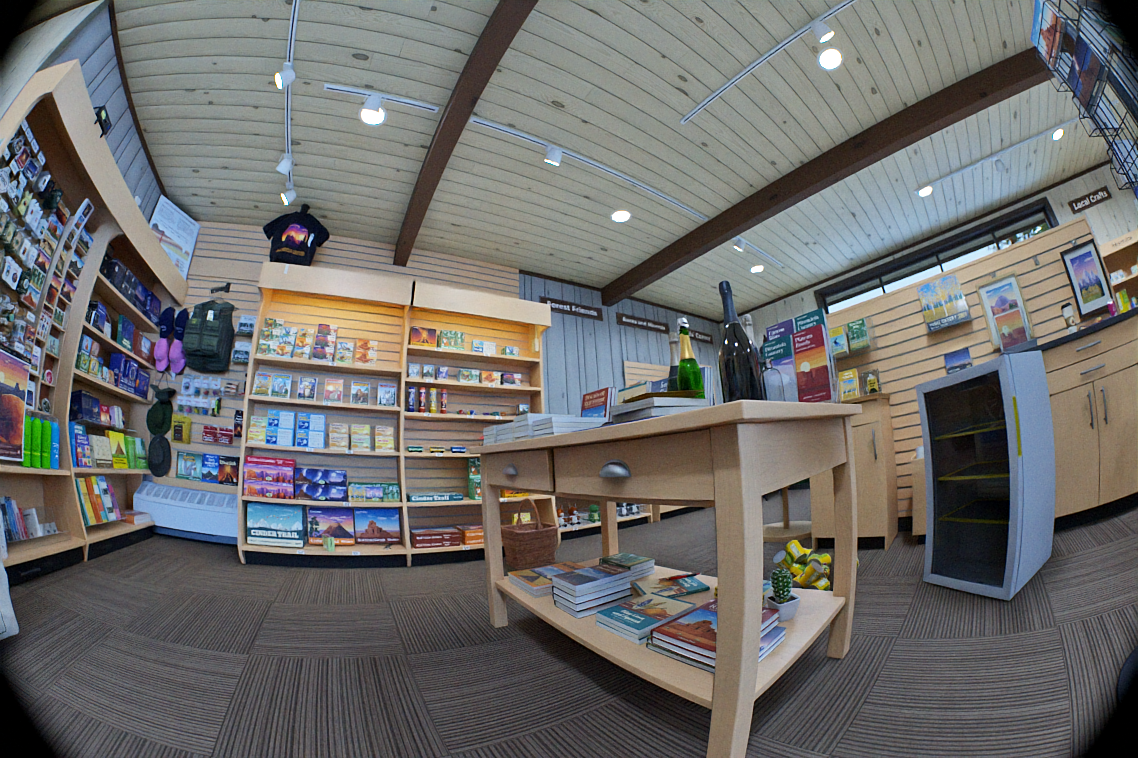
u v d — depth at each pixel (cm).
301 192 229.3
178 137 128.1
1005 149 131.3
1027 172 137.3
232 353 213.1
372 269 309.1
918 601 80.1
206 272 216.3
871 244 332.4
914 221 274.3
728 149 227.6
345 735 50.1
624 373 443.1
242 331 221.7
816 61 140.0
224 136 149.4
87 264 81.8
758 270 411.5
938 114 127.7
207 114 126.0
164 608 68.3
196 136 136.6
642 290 465.6
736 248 338.2
